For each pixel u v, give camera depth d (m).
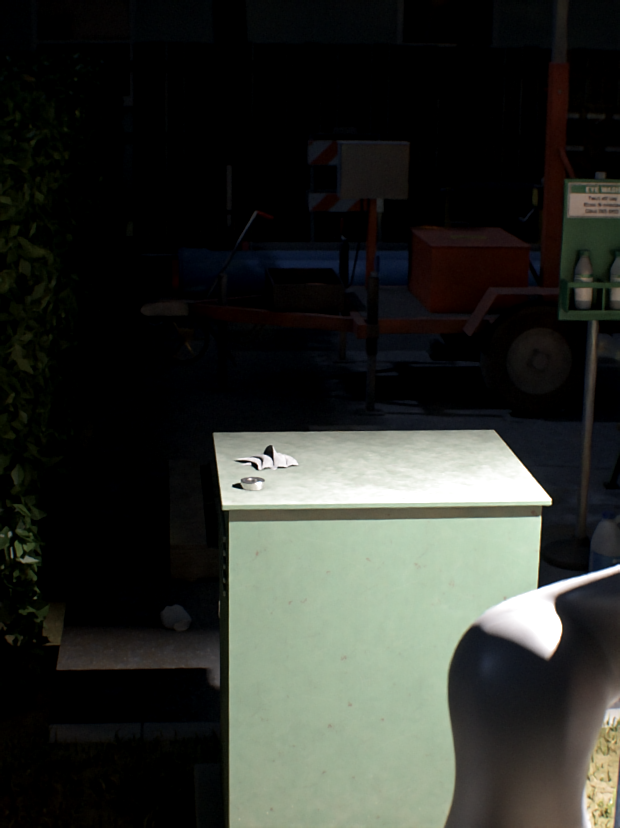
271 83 12.905
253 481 2.982
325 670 2.985
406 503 2.901
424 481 3.029
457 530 2.940
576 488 6.597
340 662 2.983
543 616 1.579
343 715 3.012
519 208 13.364
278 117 12.980
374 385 7.811
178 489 6.017
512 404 7.779
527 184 12.823
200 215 13.140
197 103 12.888
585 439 5.577
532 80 13.102
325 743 3.023
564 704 1.510
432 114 13.095
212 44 12.780
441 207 13.298
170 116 12.893
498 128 13.176
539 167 13.292
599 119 12.737
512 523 2.947
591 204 5.351
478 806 1.556
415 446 3.283
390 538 2.931
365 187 8.528
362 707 3.011
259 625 2.949
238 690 2.978
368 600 2.958
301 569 2.929
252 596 2.933
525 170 13.287
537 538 2.959
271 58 12.854
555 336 7.758
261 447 3.257
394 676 3.001
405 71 12.984
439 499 2.914
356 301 8.344
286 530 2.908
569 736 1.513
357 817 3.070
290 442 3.300
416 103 13.059
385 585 2.953
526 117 13.175
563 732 1.510
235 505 2.871
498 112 13.143
